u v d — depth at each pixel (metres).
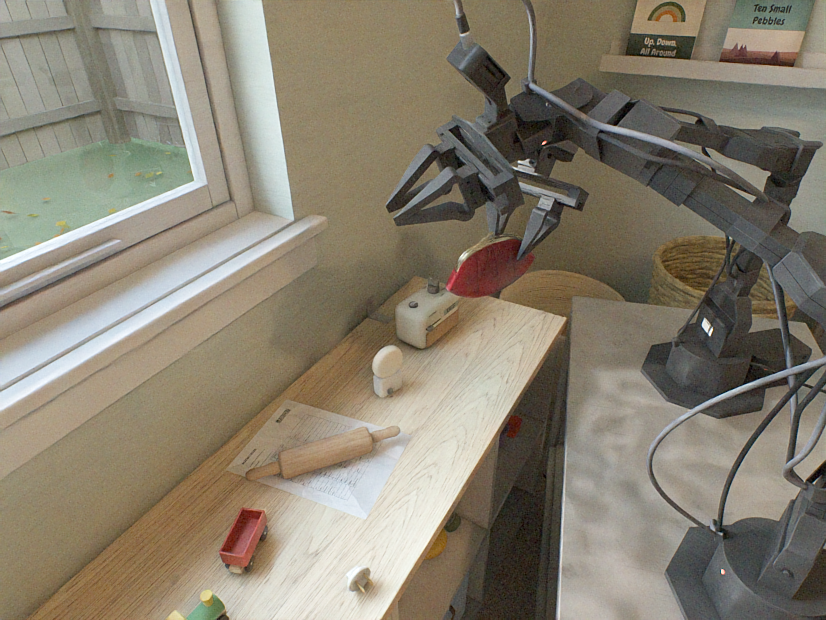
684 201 0.515
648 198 1.782
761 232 0.485
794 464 0.523
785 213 0.501
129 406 0.731
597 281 1.910
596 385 1.026
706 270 1.732
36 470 0.642
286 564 0.716
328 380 1.013
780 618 0.606
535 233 0.739
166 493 0.832
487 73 0.488
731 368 0.948
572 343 1.133
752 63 1.431
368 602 0.673
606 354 1.101
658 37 1.514
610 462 0.876
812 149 0.751
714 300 0.965
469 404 0.955
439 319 1.078
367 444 0.842
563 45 1.686
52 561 0.693
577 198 0.710
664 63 1.484
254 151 0.884
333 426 0.917
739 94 1.523
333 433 0.904
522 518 1.410
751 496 0.819
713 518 0.789
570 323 1.262
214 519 0.773
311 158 0.912
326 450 0.824
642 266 1.904
